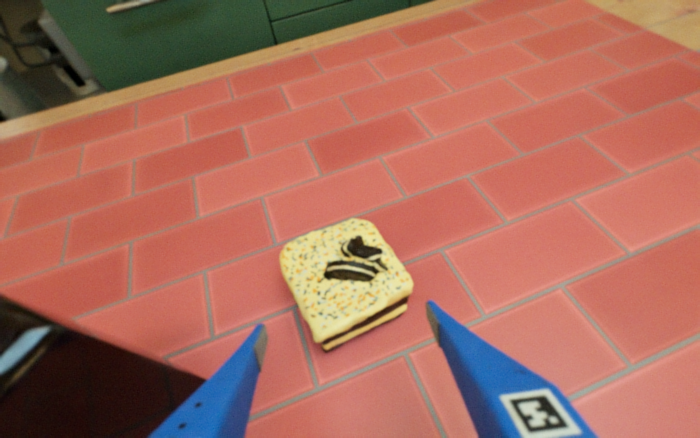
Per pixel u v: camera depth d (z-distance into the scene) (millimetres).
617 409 209
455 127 382
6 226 362
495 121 381
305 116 424
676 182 306
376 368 238
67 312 291
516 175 331
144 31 646
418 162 355
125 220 349
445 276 275
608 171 322
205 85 495
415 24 540
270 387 238
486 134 370
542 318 247
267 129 416
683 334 231
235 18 683
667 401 209
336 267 231
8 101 640
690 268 257
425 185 335
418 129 387
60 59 684
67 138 450
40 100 704
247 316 272
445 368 233
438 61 468
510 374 129
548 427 106
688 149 328
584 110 377
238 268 300
